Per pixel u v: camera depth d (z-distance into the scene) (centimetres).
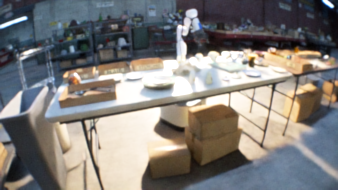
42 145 95.0
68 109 86.2
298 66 142.0
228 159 152.7
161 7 734.5
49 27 600.0
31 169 91.6
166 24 770.7
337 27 1341.8
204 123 137.7
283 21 1009.7
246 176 131.2
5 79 477.3
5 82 437.9
